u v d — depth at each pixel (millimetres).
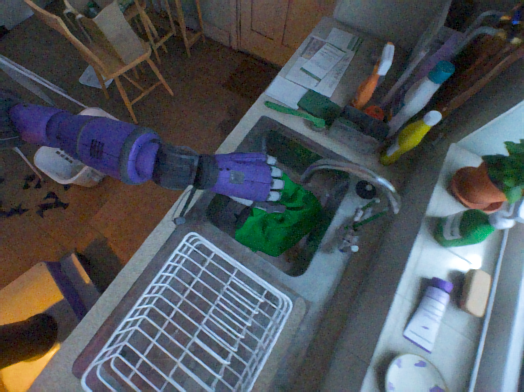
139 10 1729
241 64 2190
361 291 654
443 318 478
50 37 2279
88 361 587
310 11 1630
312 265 682
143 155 505
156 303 642
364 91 798
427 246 530
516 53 488
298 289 657
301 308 642
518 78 537
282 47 1967
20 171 1757
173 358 577
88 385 568
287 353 602
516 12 488
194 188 598
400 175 796
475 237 454
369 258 694
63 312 1178
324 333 621
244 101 2039
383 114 810
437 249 528
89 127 506
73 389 568
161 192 1718
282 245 862
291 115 879
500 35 481
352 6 1002
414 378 435
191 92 2064
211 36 2290
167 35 2066
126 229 1615
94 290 1315
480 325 474
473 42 878
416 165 785
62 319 1167
